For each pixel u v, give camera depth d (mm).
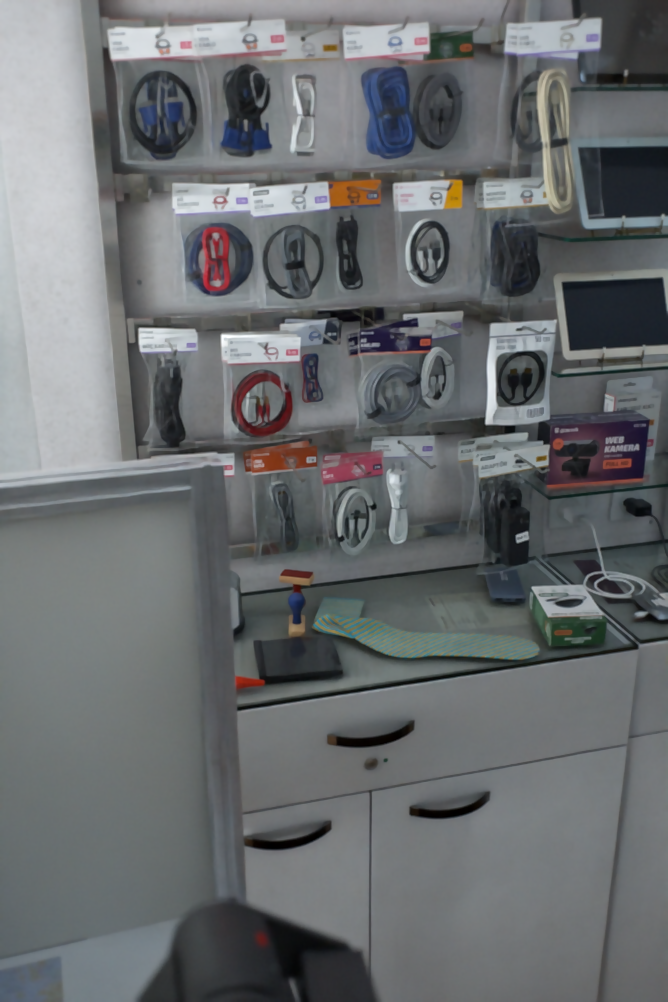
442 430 1926
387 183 1728
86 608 1194
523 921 1871
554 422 1869
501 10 1697
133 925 1381
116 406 1748
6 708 1208
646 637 1749
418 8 1660
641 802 1860
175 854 1360
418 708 1629
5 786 1245
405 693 1612
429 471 1975
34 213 1614
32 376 1705
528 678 1668
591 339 1847
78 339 1703
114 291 1662
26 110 1558
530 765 1738
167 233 1680
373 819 1687
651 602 1825
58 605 1182
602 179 1760
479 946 1864
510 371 1745
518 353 1735
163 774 1309
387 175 1723
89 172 1614
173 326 1717
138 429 1787
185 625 1242
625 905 1949
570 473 1896
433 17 1672
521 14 1696
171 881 1374
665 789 1865
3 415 1734
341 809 1661
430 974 1855
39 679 1208
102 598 1196
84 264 1663
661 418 2076
